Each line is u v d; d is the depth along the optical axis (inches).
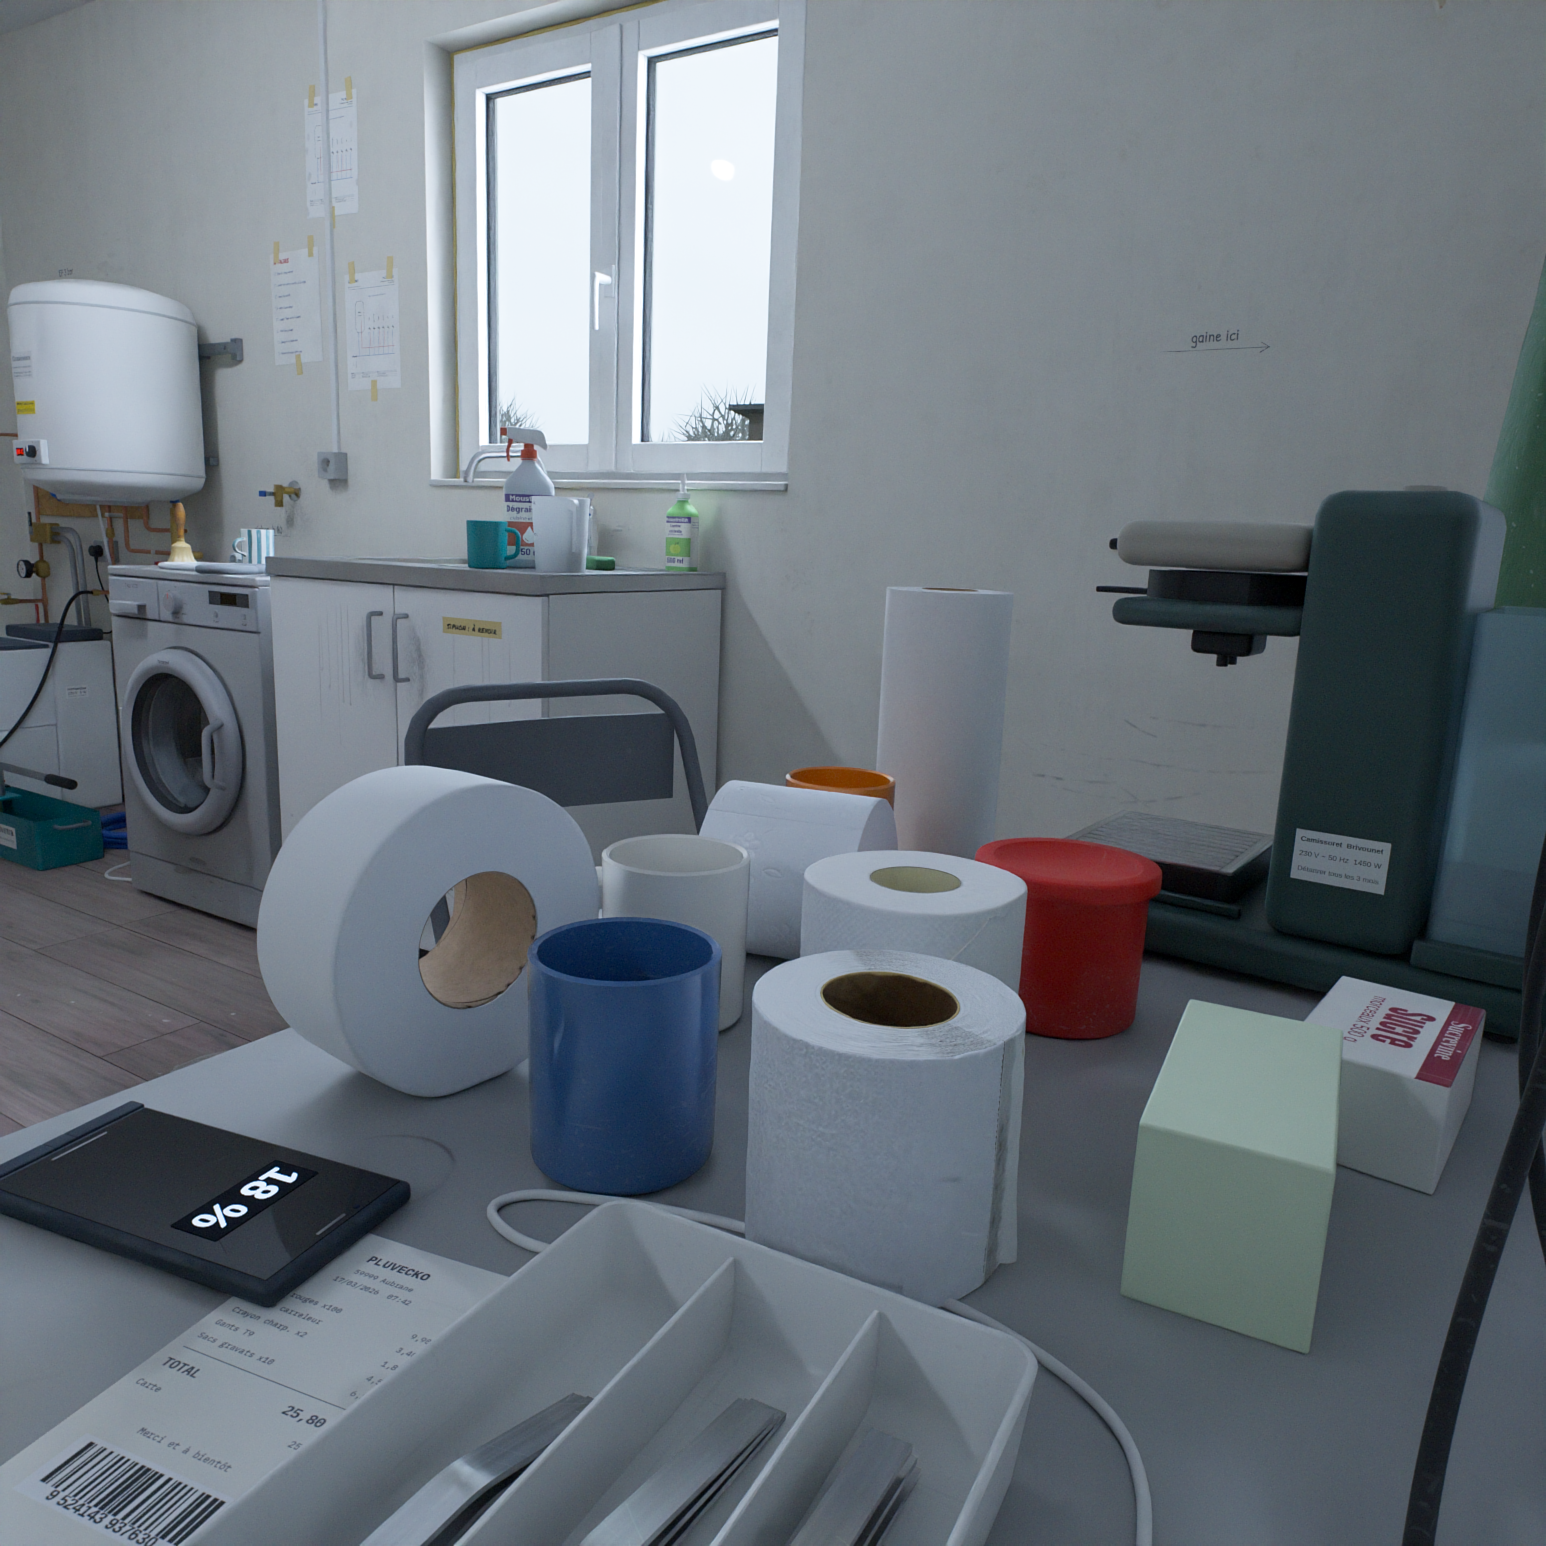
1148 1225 15.91
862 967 17.96
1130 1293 16.18
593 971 20.18
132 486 126.71
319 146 121.55
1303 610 26.54
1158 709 84.18
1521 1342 15.64
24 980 96.44
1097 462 83.89
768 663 101.43
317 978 19.08
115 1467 12.69
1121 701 85.52
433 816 19.86
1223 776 82.45
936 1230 15.50
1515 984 24.70
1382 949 26.24
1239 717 81.29
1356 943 26.53
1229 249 77.25
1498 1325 15.97
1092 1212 18.31
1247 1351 15.25
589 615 87.57
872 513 93.99
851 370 93.11
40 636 146.73
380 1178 17.75
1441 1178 19.73
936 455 90.34
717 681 103.42
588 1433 11.94
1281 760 80.24
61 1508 12.14
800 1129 15.57
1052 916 24.16
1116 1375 14.72
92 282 123.05
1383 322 73.20
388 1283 15.93
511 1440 12.21
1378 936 26.16
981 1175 15.71
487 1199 18.02
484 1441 13.01
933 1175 15.28
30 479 126.52
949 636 35.96
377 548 126.02
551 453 114.37
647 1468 12.77
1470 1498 13.00
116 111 139.12
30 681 143.68
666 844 25.88
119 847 134.62
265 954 20.16
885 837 28.45
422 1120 20.33
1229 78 75.76
